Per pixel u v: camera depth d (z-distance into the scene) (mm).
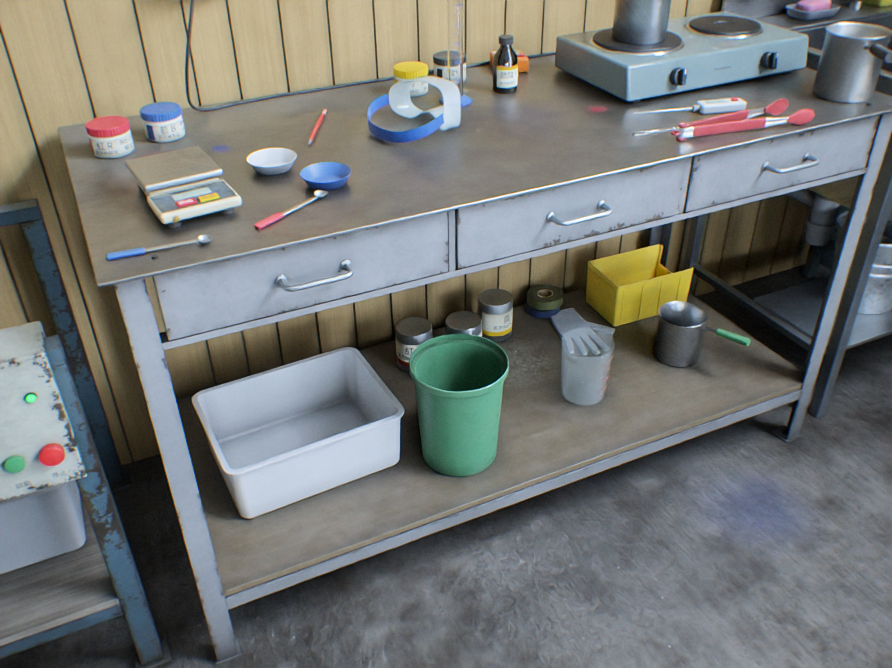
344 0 1689
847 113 1554
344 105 1641
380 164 1389
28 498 1421
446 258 1311
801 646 1580
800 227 2686
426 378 1737
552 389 1957
